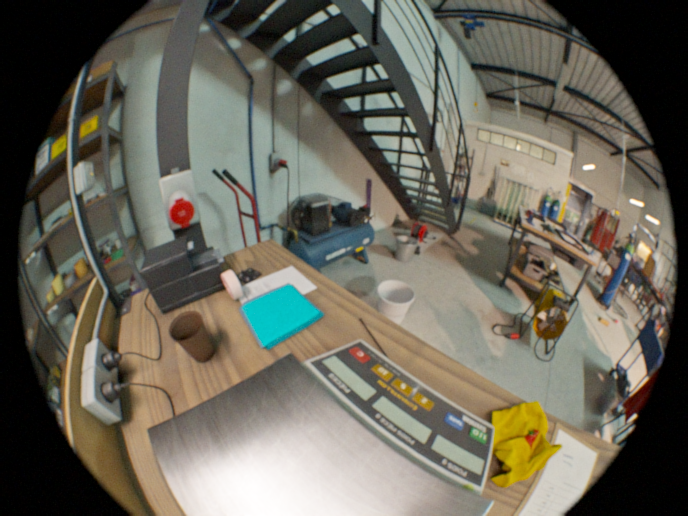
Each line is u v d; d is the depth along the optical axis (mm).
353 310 433
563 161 2612
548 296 1183
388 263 2371
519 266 2027
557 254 1472
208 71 742
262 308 405
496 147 3988
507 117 6039
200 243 532
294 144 1607
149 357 252
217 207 1372
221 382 260
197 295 411
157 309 367
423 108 1280
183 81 255
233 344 331
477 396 249
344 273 2162
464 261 2503
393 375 254
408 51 1814
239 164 1348
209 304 413
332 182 2132
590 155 3286
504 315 1609
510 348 1267
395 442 147
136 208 856
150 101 562
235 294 408
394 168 2825
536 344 1144
